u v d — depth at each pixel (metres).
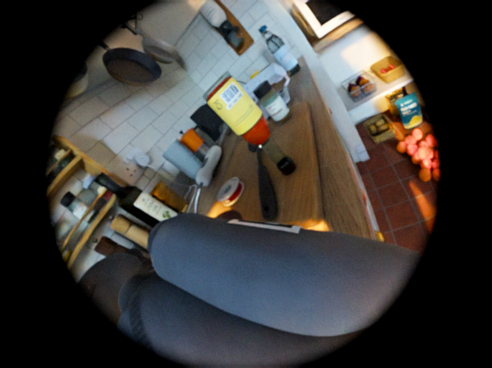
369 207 0.827
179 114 0.886
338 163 0.248
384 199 0.983
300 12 0.845
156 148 0.712
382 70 1.026
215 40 0.912
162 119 0.791
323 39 0.844
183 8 0.810
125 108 0.665
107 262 0.120
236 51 0.925
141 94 0.749
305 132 0.327
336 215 0.200
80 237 0.414
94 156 0.519
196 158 0.860
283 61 0.677
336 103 1.037
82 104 0.532
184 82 1.017
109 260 0.122
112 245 0.404
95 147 0.530
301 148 0.303
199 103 1.049
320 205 0.213
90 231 0.391
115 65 0.615
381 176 1.086
